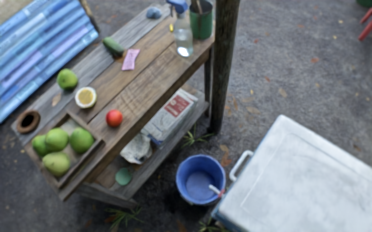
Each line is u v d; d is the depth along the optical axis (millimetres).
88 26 1916
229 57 815
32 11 1466
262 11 2036
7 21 1372
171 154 1408
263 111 1482
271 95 1539
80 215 1268
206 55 954
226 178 1286
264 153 647
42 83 1826
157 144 1203
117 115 682
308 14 1952
